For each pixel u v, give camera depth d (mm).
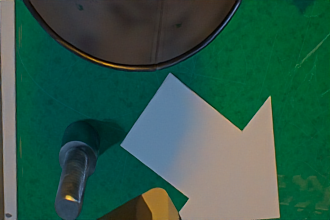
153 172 585
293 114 550
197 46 295
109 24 321
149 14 329
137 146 572
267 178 578
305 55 525
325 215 594
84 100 557
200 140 565
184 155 573
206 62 534
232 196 589
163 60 301
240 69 534
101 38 312
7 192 604
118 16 327
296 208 593
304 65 529
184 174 582
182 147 569
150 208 158
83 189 533
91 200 603
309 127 554
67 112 563
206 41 293
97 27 316
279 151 567
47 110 563
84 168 543
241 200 590
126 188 595
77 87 551
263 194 586
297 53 525
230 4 290
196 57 532
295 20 513
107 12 326
